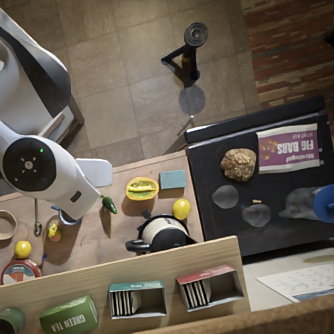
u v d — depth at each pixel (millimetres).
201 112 2045
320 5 1901
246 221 1294
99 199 1285
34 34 2096
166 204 1260
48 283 923
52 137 2015
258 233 1294
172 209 1260
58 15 2066
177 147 1475
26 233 1334
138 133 2101
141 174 1257
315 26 1917
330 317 172
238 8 1953
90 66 2083
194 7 1978
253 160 1235
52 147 459
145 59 2043
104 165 647
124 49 2049
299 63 1950
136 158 2121
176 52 1915
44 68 465
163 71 2040
